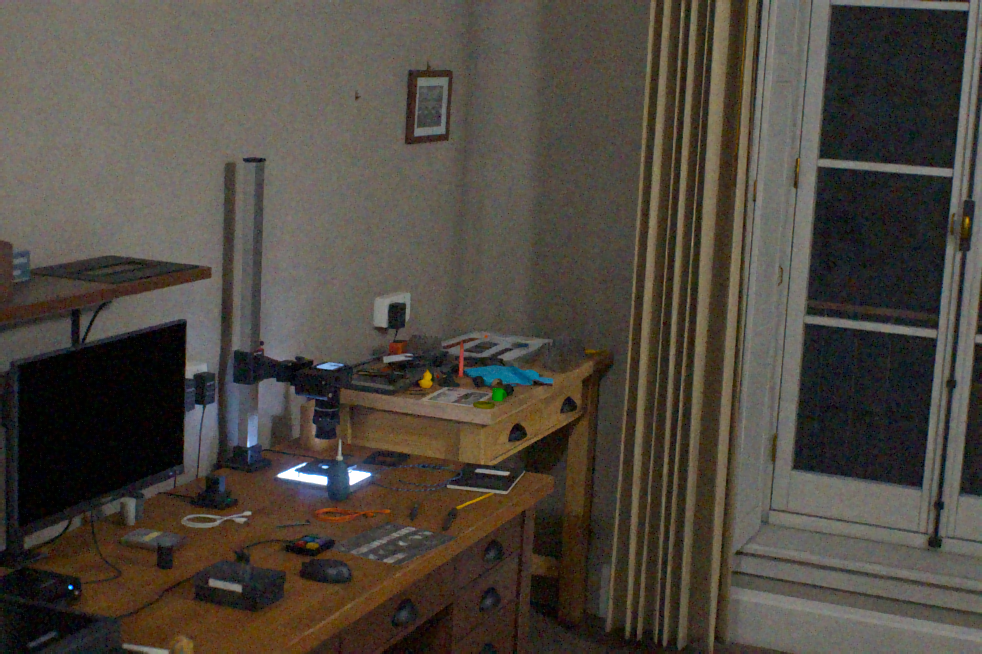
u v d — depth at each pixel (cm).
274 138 413.9
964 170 486.1
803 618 501.0
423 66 488.5
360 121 455.5
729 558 482.8
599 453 520.9
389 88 469.6
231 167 396.8
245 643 289.8
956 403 496.5
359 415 444.0
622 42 499.1
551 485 408.7
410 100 479.9
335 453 420.4
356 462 412.9
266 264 417.3
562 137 510.8
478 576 382.6
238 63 394.3
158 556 326.0
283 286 426.6
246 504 372.5
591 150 507.7
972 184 484.6
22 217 327.2
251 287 394.4
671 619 488.2
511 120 516.5
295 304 433.5
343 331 460.5
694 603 488.3
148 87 361.6
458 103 514.7
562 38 506.2
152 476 333.3
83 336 346.0
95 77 343.7
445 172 511.6
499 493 391.3
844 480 514.4
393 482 396.6
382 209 474.2
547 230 517.0
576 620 519.2
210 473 396.1
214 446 404.1
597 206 509.5
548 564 522.3
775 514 523.3
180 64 371.9
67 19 333.0
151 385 329.2
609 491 521.4
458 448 433.9
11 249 290.4
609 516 522.6
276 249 421.1
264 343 420.9
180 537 341.4
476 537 366.7
